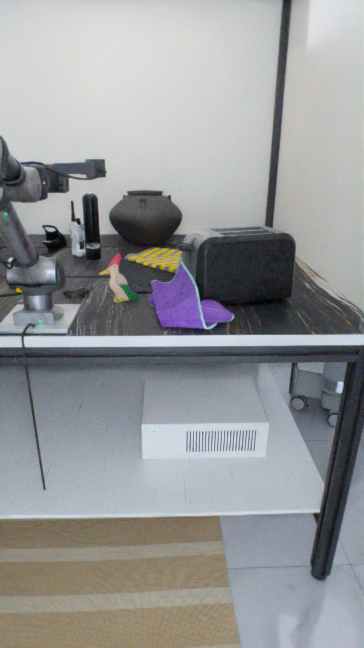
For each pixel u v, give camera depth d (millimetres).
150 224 1627
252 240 1035
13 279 922
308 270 1425
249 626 1130
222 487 1287
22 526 1421
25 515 1178
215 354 965
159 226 1644
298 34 1547
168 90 1754
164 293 1081
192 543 1369
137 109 1777
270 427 1567
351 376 1004
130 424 1576
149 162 1859
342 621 1142
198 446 1389
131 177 1880
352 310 1077
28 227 1945
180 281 1097
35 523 1434
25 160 1836
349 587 1234
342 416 1066
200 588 1226
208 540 1381
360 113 1067
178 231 1978
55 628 1113
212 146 1843
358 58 1071
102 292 1188
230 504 1225
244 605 1185
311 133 1429
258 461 1396
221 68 1730
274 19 1669
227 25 1672
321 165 1342
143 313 1042
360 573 1276
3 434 1510
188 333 933
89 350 939
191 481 1309
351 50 1110
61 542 1365
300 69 1532
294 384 2037
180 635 1103
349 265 1145
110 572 1271
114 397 1745
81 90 1742
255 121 1811
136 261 1451
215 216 1958
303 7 1485
